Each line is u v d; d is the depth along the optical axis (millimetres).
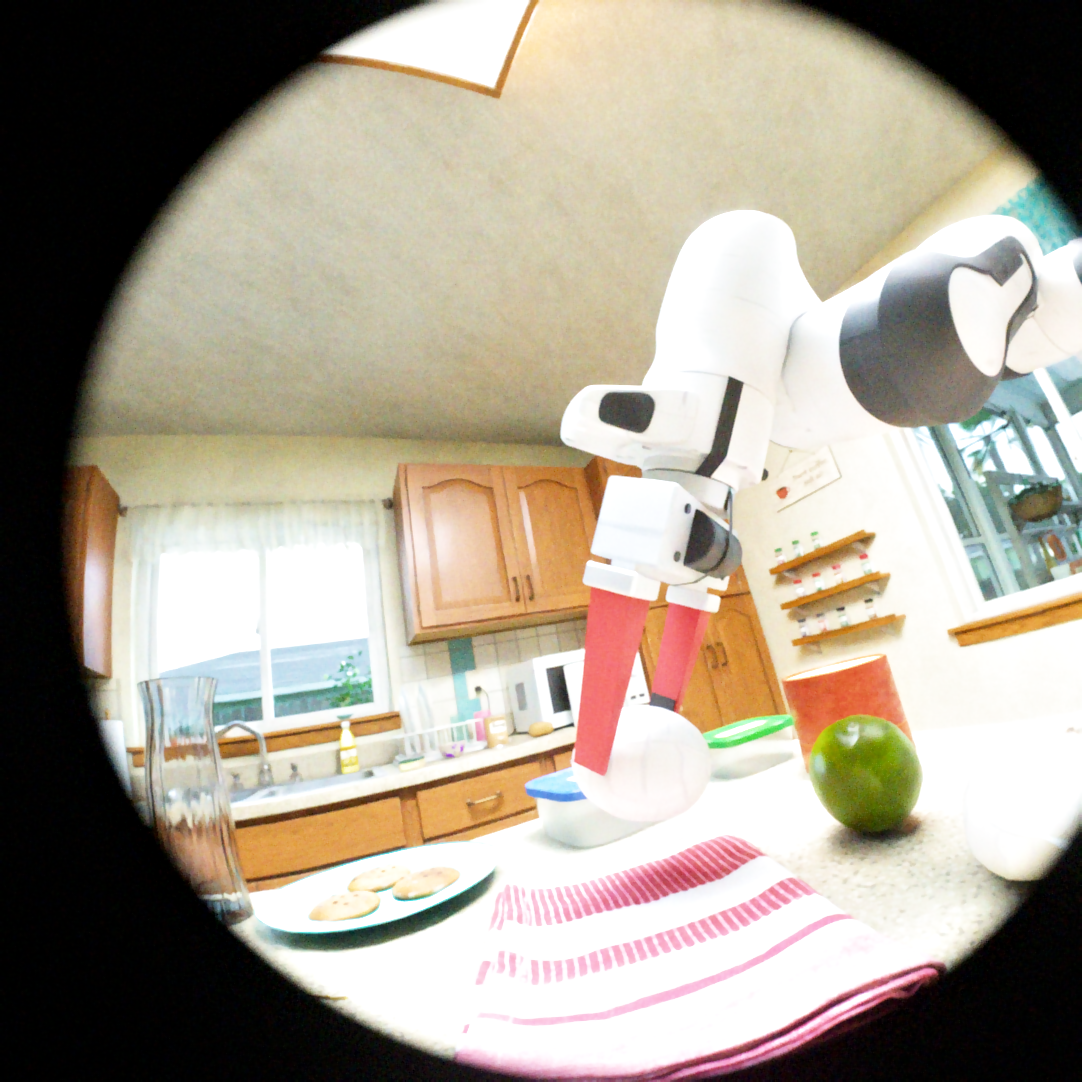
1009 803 170
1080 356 526
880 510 1979
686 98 1183
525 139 1209
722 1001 150
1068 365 3358
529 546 2208
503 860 411
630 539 250
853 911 204
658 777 248
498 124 1152
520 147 1227
